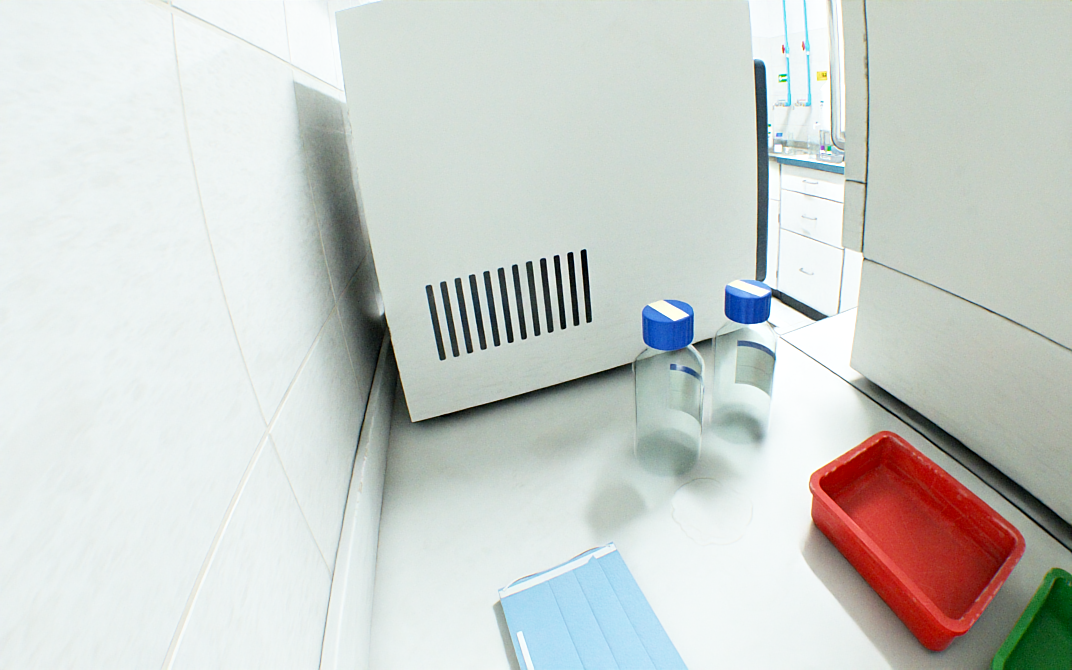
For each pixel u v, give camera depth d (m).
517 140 0.424
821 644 0.213
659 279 0.512
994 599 0.182
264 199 0.259
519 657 0.241
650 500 0.357
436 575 0.315
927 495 0.264
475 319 0.468
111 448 0.097
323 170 0.417
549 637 0.251
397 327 0.448
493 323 0.475
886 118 0.330
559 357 0.508
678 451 0.404
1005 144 0.216
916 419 0.358
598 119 0.437
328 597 0.244
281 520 0.211
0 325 0.058
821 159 2.164
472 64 0.390
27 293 0.068
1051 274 0.194
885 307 0.378
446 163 0.413
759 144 0.507
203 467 0.149
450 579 0.311
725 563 0.287
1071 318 0.180
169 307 0.143
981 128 0.234
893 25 0.291
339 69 0.533
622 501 0.361
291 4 0.332
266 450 0.212
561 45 0.405
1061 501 0.188
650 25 0.419
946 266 0.296
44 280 0.075
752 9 2.829
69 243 0.087
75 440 0.081
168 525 0.117
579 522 0.348
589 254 0.480
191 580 0.122
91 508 0.082
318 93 0.419
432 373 0.473
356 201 0.571
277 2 0.294
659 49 0.429
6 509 0.051
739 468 0.368
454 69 0.387
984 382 0.267
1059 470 0.192
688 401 0.411
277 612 0.178
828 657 0.204
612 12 0.406
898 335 0.365
